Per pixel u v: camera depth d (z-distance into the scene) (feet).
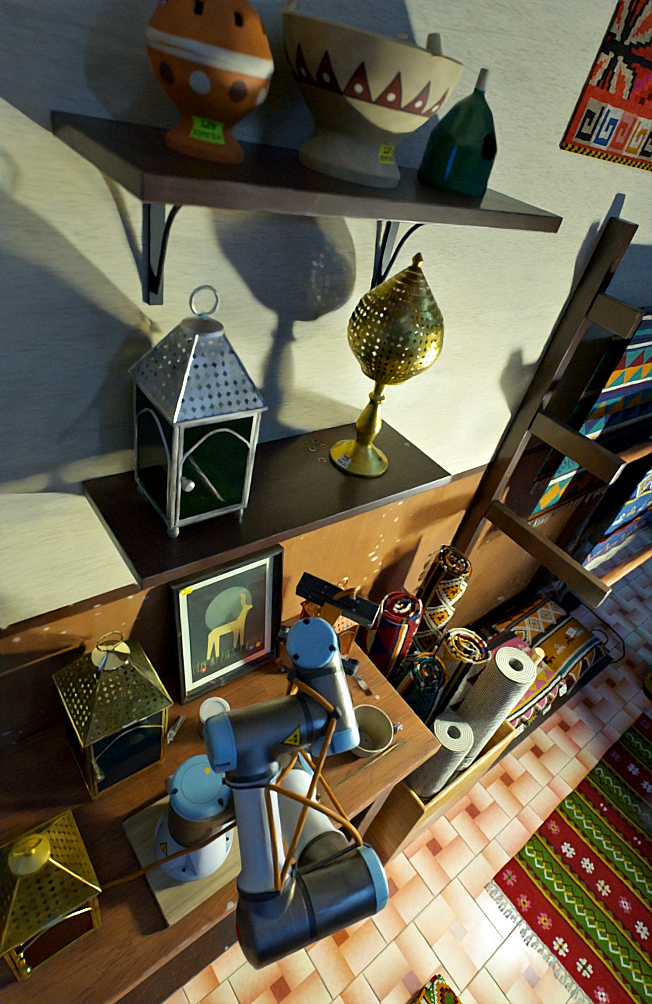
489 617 8.432
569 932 5.483
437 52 1.567
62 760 3.245
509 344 3.977
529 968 5.186
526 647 7.122
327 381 3.038
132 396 2.350
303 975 4.776
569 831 6.280
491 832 6.090
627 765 7.126
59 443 2.274
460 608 7.220
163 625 3.466
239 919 2.017
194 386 1.942
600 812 6.543
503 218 2.116
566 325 4.193
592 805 6.589
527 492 6.099
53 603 2.787
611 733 7.477
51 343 2.014
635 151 3.469
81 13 1.531
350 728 2.175
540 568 8.430
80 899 2.289
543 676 6.810
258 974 4.714
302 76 1.683
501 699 4.458
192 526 2.381
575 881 5.873
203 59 1.370
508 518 5.067
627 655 8.699
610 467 4.218
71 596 2.834
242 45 1.386
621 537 5.918
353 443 3.006
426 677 4.659
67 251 1.865
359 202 1.671
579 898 5.750
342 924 2.085
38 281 1.866
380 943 5.077
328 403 3.153
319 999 4.677
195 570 2.260
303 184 1.596
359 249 2.622
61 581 2.731
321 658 2.185
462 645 4.989
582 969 5.263
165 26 1.358
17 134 1.602
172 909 2.777
